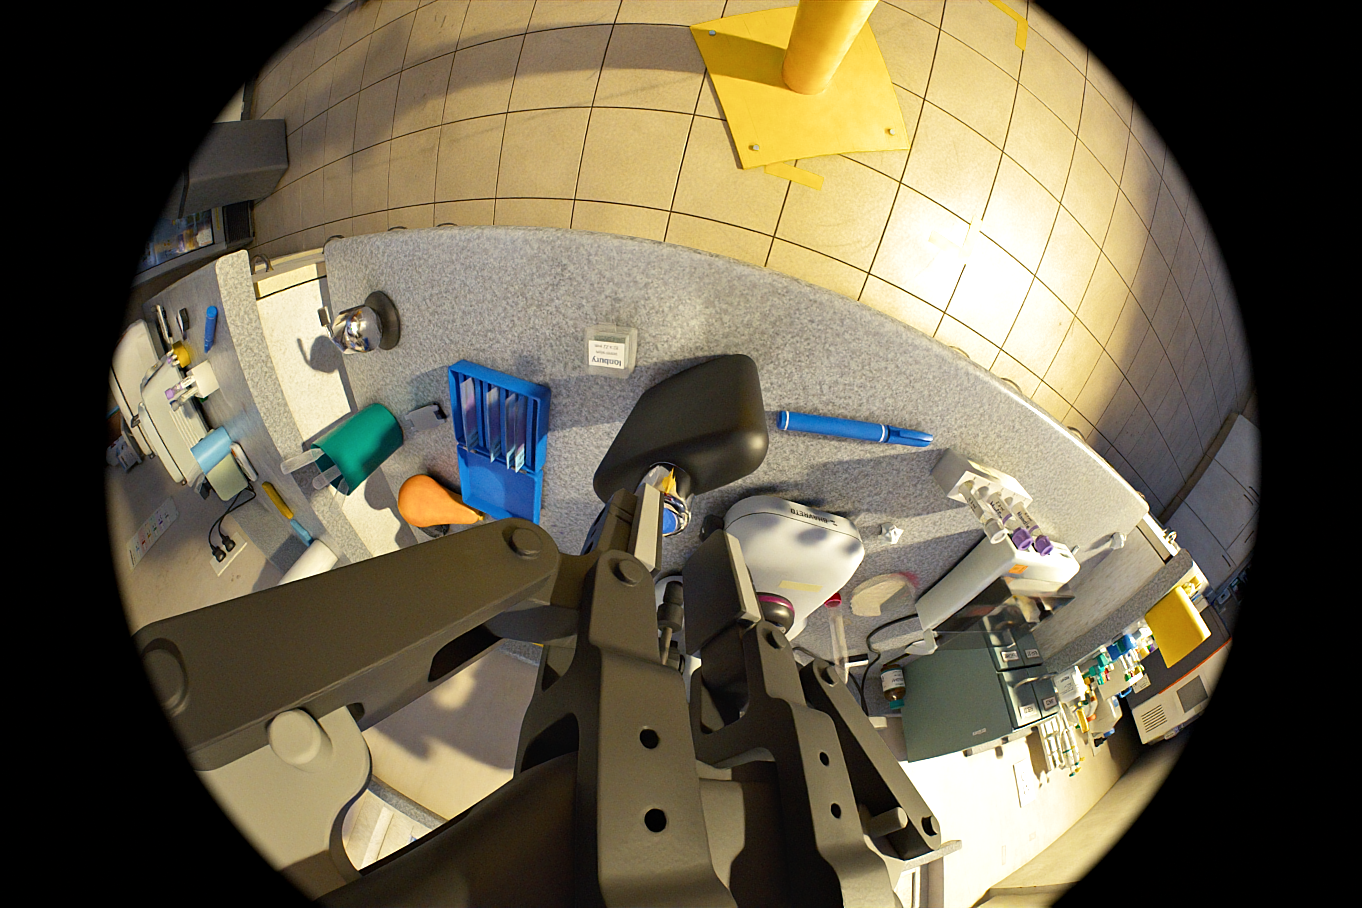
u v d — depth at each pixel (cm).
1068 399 75.9
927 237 64.1
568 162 66.7
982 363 80.8
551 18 34.6
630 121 58.6
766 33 36.7
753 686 5.2
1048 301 60.3
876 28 28.3
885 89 40.4
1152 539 18.3
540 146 63.3
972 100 33.2
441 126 55.5
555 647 5.3
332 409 29.0
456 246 18.4
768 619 27.3
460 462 29.6
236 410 19.3
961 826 25.3
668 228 77.3
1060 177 34.5
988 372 18.5
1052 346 68.0
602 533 6.8
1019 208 47.9
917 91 38.1
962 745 29.3
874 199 62.1
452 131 57.2
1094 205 32.8
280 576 36.5
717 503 30.0
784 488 27.7
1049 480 21.7
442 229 17.8
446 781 27.0
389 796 19.6
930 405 20.8
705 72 47.7
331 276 19.5
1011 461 21.7
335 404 29.4
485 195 72.7
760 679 5.2
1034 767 30.7
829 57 30.0
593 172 68.6
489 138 60.5
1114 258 38.6
